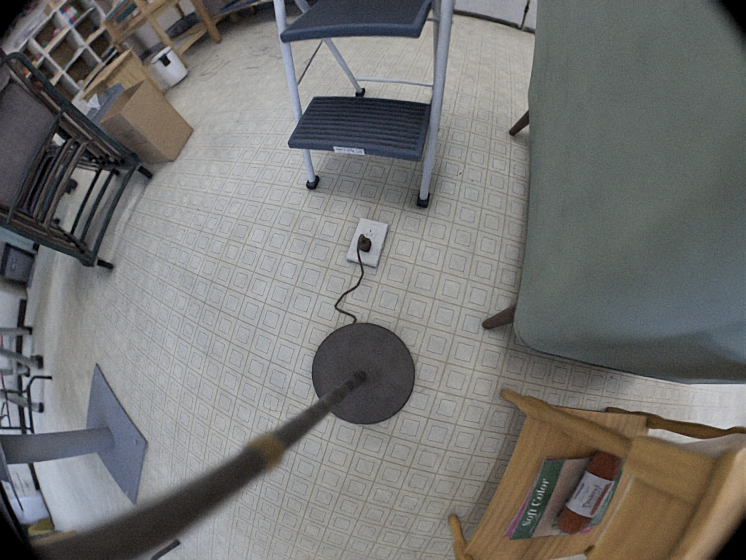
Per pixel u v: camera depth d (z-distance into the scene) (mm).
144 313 725
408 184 727
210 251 747
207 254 746
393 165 750
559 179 280
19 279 907
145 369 671
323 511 519
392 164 751
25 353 843
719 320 50
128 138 711
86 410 650
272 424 597
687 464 61
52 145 502
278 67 989
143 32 1351
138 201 880
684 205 59
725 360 80
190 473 566
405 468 539
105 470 563
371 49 948
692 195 53
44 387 719
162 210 833
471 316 619
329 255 697
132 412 634
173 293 728
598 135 155
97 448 488
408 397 572
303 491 540
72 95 1045
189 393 637
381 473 540
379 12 314
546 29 274
